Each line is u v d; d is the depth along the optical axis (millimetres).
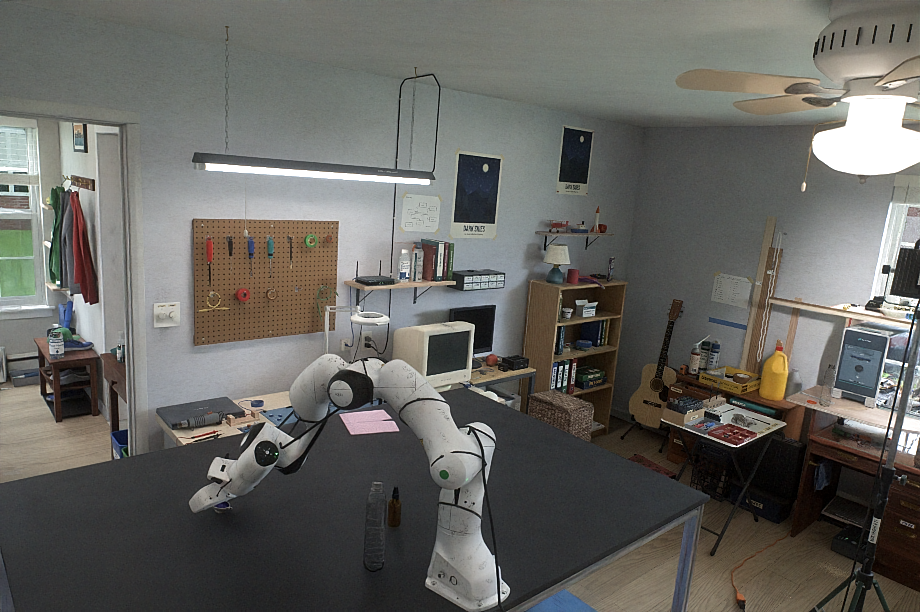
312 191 3303
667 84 3053
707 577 3268
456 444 1493
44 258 5395
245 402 3181
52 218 5360
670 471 4385
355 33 2450
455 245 4021
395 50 2725
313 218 3337
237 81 2946
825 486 3935
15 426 4419
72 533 1690
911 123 3744
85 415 4692
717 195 4676
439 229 3909
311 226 3314
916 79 1440
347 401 1554
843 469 4171
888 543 3347
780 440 3863
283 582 1556
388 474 2158
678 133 4873
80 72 2541
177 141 2828
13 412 4648
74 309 5294
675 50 2329
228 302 3103
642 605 3007
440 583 1581
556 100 3911
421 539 1785
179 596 1478
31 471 3821
